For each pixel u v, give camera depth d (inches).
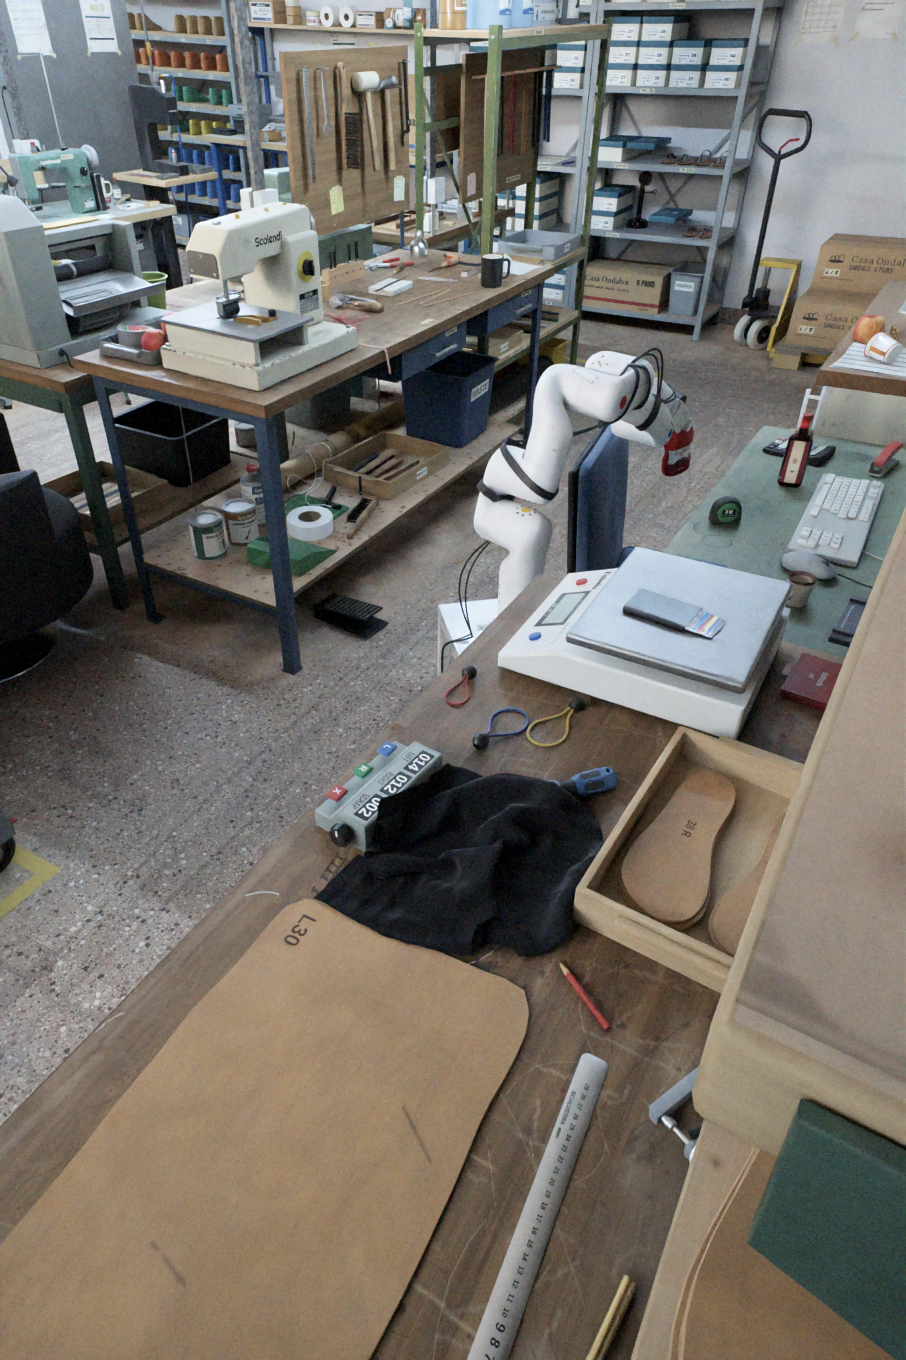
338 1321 27.47
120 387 101.35
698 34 212.95
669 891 39.40
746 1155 15.17
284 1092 32.83
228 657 114.82
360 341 108.40
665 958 36.23
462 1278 28.49
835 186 213.83
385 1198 30.07
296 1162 30.95
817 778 5.15
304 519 123.47
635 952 37.94
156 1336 27.23
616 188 226.51
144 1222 29.56
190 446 131.46
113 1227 29.47
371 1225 29.45
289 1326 27.38
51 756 99.35
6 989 76.14
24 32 188.36
